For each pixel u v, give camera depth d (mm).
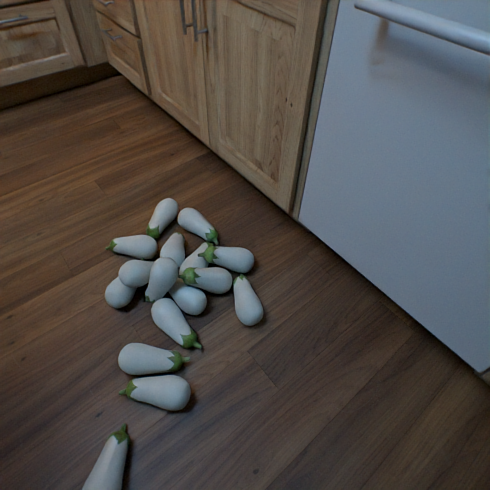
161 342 923
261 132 973
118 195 1284
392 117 641
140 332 940
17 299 997
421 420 811
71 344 914
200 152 1462
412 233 731
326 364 893
